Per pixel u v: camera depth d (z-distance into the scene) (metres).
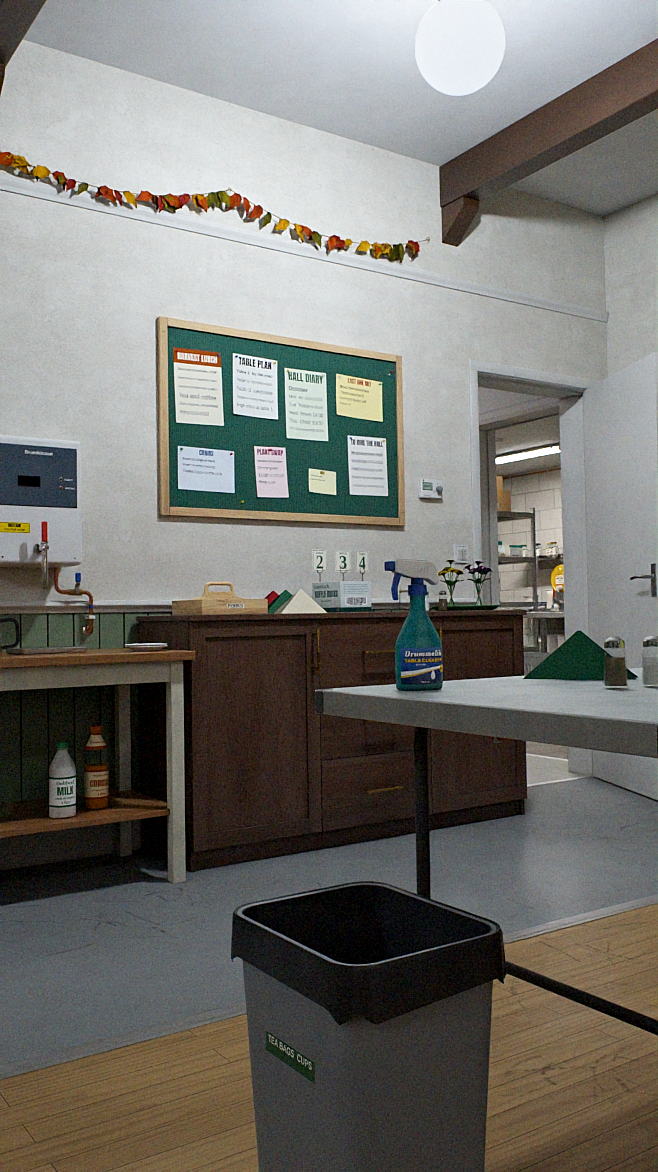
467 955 1.244
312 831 3.665
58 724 3.629
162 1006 2.240
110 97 3.843
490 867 3.410
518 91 4.086
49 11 3.495
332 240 4.337
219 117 4.106
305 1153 1.258
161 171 3.951
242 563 4.085
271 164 4.237
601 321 5.354
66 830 3.614
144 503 3.856
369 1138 1.179
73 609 3.667
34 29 3.600
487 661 4.186
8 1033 2.107
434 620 4.025
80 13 3.510
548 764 5.679
